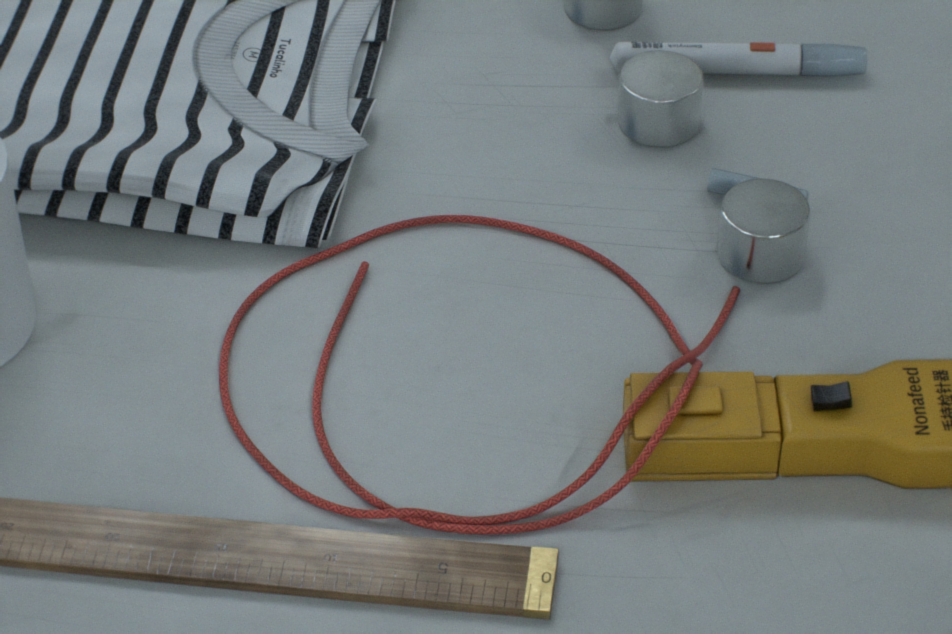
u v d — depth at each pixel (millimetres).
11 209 1099
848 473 1070
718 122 1261
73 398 1117
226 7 1311
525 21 1328
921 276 1171
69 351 1140
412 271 1178
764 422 1061
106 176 1182
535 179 1228
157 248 1193
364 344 1141
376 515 1054
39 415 1109
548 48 1310
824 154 1240
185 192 1178
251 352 1138
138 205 1196
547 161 1239
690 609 1019
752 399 1068
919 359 1129
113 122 1233
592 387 1118
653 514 1060
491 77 1291
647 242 1192
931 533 1048
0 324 1118
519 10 1336
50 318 1157
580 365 1129
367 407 1110
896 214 1205
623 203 1214
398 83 1288
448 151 1246
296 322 1153
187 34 1292
